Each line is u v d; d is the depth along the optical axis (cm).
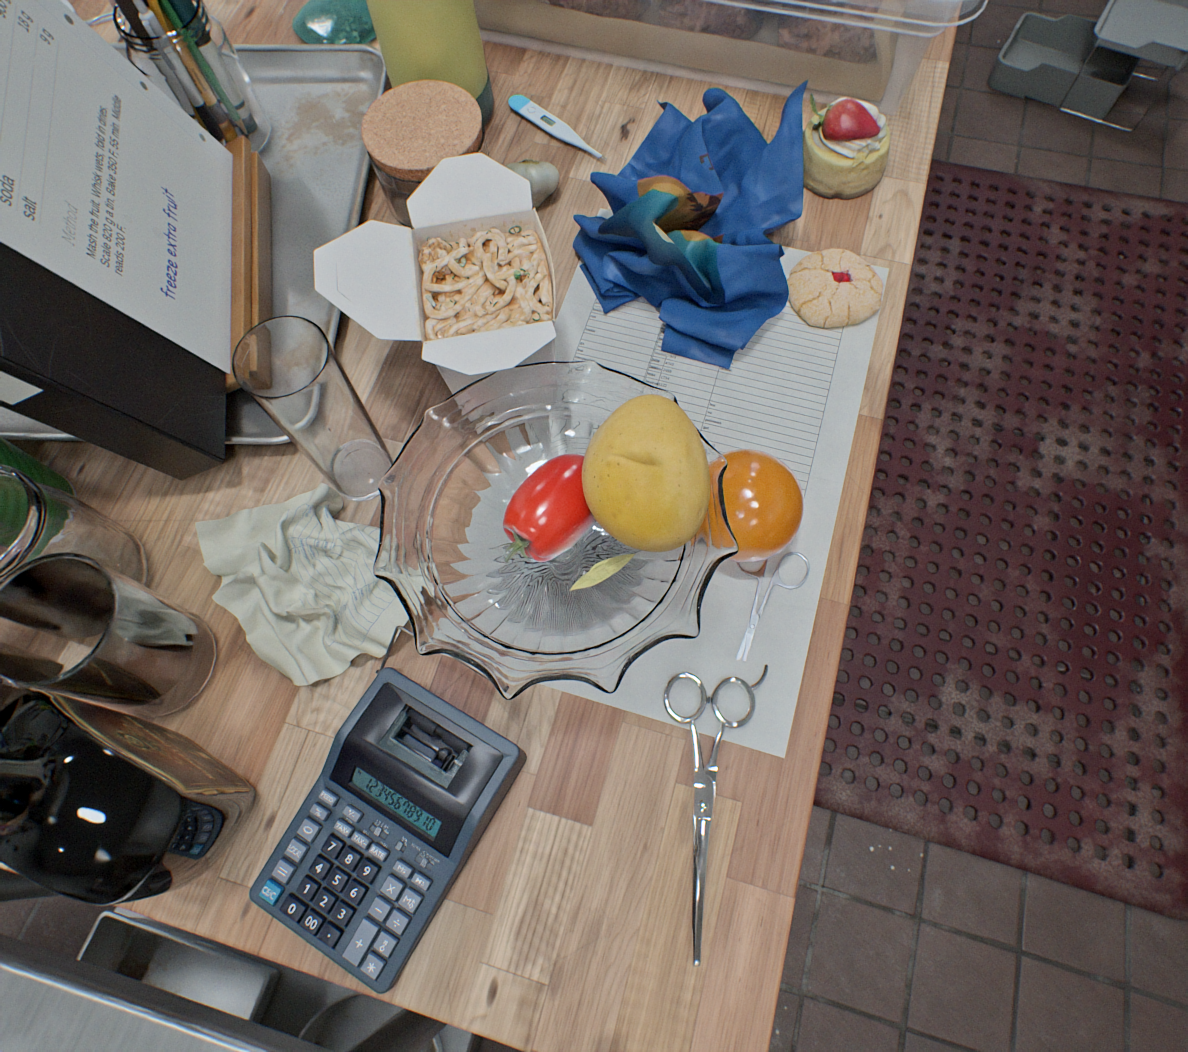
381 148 64.2
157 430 53.3
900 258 67.8
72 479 62.7
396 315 52.6
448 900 50.2
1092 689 140.9
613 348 65.4
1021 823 134.4
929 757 137.6
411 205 56.2
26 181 49.6
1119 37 180.1
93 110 56.5
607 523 43.2
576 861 50.8
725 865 50.4
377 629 54.6
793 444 61.4
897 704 141.2
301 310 67.7
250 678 56.1
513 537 47.6
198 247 62.3
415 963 48.9
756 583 57.3
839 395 62.9
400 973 48.3
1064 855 131.1
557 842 51.2
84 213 52.9
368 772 49.9
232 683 56.0
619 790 52.3
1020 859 131.5
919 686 142.3
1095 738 137.8
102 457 63.4
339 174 73.4
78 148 54.2
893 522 154.3
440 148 63.9
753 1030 46.9
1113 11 183.2
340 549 56.3
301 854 49.5
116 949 108.4
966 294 173.8
